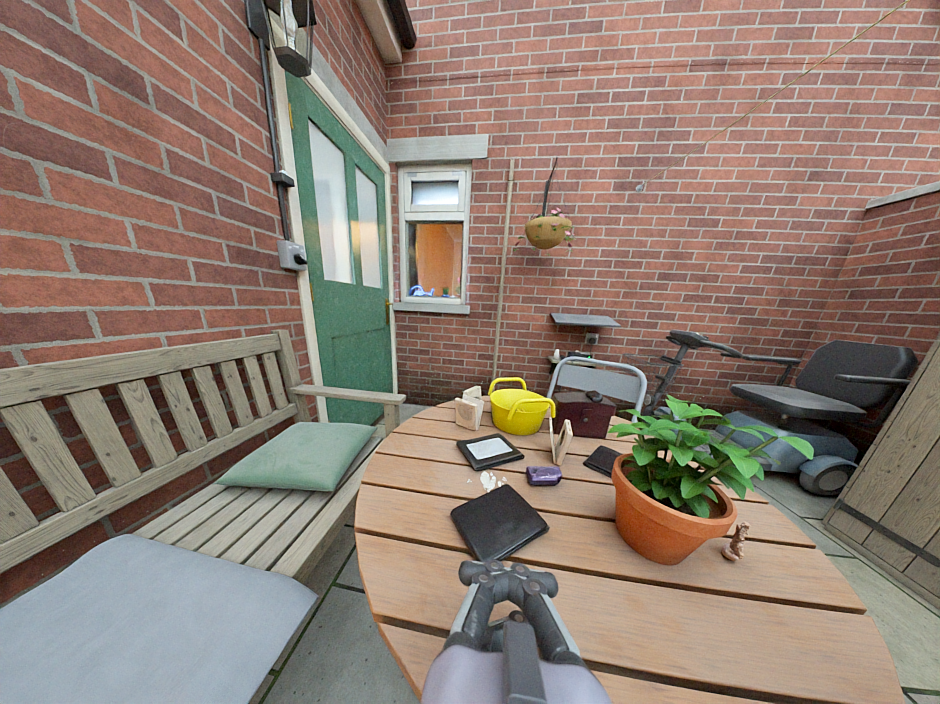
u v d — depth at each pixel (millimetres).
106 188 523
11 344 427
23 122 412
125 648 356
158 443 605
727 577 261
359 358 1662
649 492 291
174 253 655
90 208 504
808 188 1459
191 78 645
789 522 336
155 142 592
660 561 272
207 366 715
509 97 1562
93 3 466
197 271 712
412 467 424
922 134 1298
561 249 1777
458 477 405
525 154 1641
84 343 515
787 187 1474
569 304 1878
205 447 704
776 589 249
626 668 191
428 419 610
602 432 548
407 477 399
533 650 96
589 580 256
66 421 498
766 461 1392
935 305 1169
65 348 490
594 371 1137
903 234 1289
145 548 493
